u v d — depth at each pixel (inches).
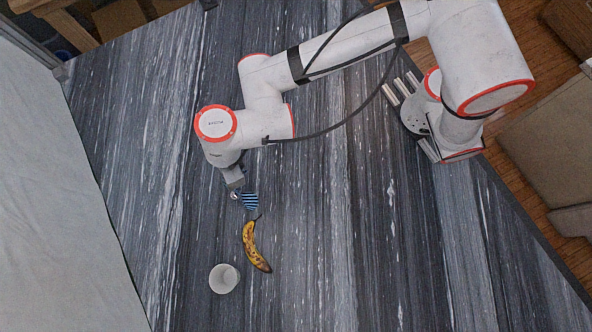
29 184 33.45
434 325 39.19
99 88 50.20
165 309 41.15
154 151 46.97
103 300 35.26
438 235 41.94
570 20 79.38
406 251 41.60
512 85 20.17
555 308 39.07
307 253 42.13
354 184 44.25
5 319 24.25
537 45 85.49
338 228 42.78
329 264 41.63
